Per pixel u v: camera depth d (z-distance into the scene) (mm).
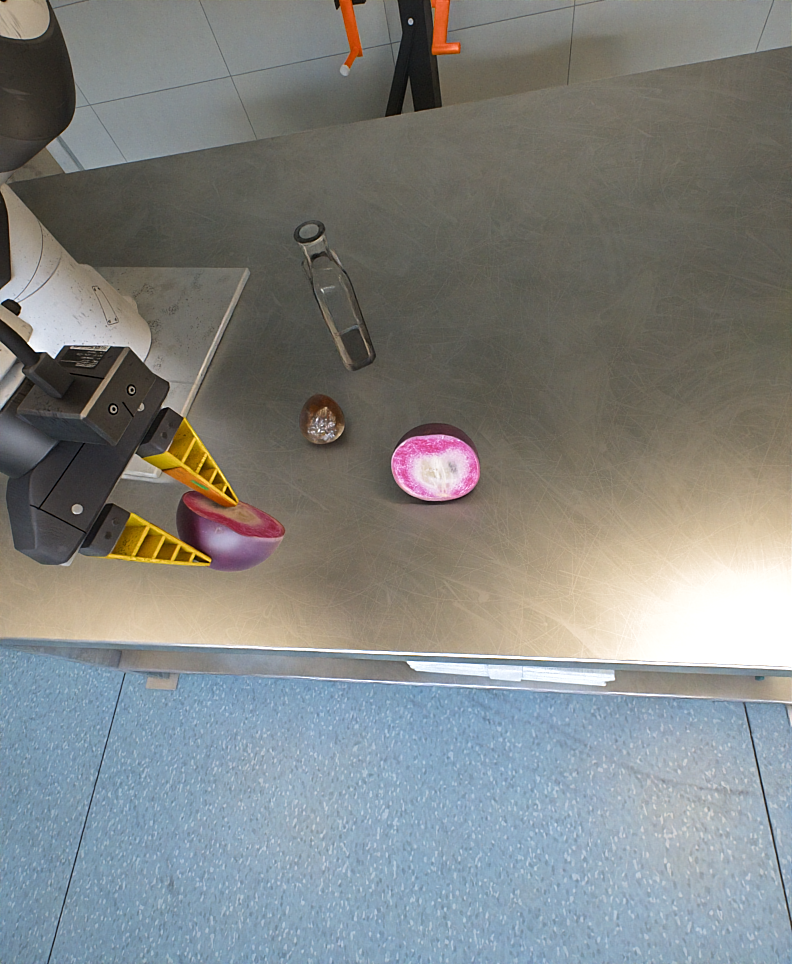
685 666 418
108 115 2146
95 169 937
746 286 559
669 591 442
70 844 1295
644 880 1051
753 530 450
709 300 561
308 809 1225
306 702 1332
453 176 734
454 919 1084
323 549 522
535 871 1092
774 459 473
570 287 606
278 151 847
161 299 726
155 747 1358
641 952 1006
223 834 1238
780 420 488
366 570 503
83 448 305
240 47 1901
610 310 580
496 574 477
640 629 434
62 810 1334
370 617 483
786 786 1072
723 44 1799
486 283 634
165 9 1815
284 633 492
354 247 709
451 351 599
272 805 1244
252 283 718
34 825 1332
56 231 873
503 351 585
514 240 656
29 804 1357
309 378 623
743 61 719
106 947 1184
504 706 1239
